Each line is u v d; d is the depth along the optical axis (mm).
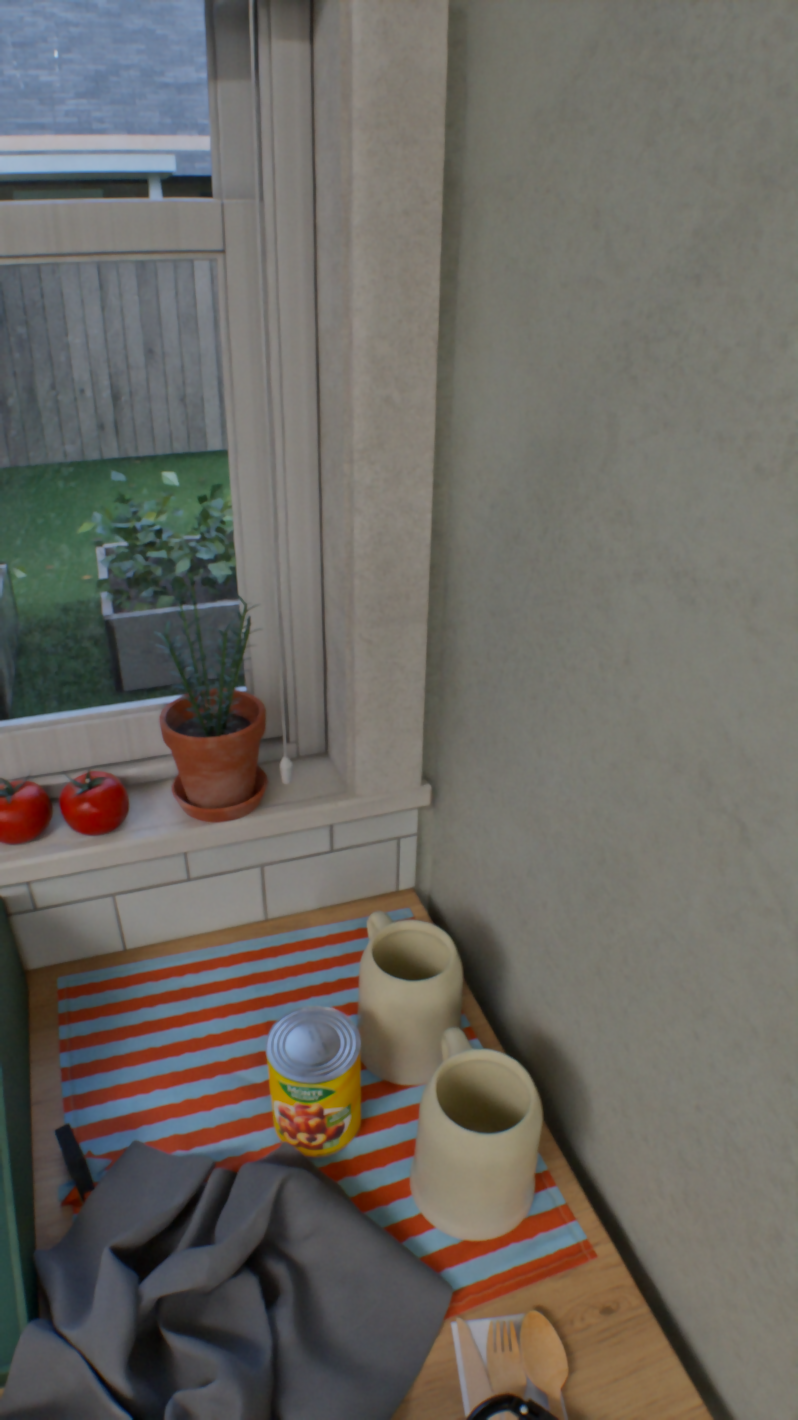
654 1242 598
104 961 864
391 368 673
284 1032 667
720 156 380
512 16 524
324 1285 578
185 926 888
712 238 397
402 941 774
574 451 551
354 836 906
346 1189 651
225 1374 481
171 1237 611
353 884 938
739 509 414
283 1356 520
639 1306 570
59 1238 608
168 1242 607
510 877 760
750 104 356
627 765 549
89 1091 725
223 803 827
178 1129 694
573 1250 608
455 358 701
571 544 574
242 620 788
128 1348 503
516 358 603
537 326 568
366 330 654
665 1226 580
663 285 438
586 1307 571
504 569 678
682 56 389
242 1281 565
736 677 436
